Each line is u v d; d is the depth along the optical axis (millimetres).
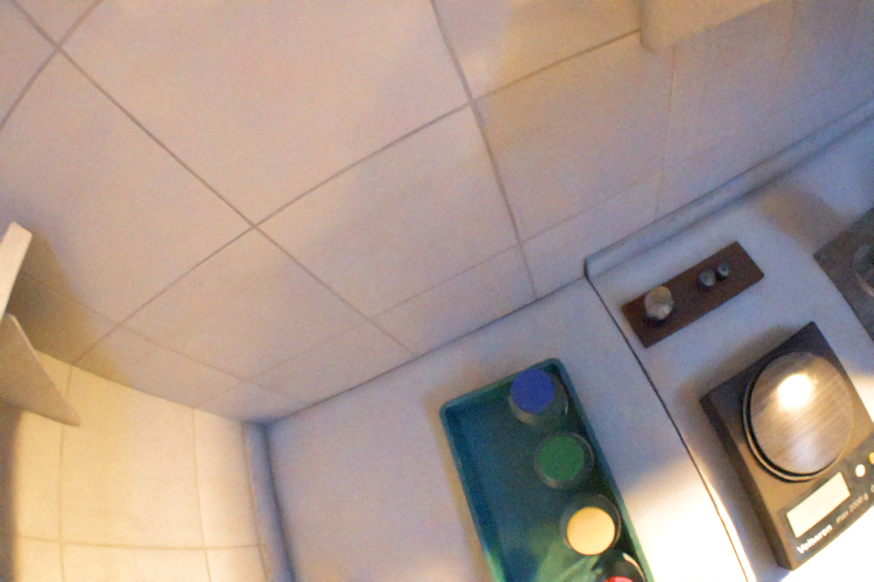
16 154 177
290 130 258
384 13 212
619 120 341
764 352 414
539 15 238
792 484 297
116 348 370
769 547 306
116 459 366
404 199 346
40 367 242
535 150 344
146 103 201
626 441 443
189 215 281
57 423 311
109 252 275
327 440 599
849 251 398
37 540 220
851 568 233
